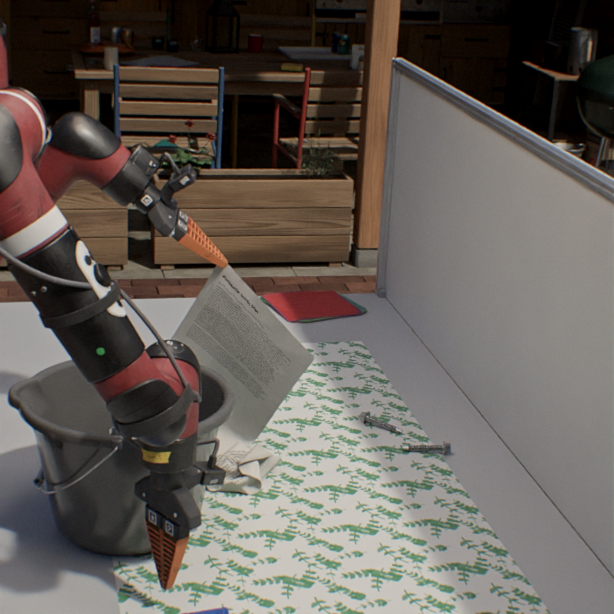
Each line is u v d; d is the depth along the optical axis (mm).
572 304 2188
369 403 2664
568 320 2206
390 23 5564
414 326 3076
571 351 2197
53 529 2117
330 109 5921
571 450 2208
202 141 6246
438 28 9249
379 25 5557
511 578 2042
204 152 5758
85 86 6231
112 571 2004
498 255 2521
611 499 2062
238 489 2254
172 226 2188
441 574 2043
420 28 9223
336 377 2787
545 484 2323
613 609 1973
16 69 8759
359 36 9154
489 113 2507
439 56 9323
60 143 2138
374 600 1962
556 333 2257
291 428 2530
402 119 3125
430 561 2079
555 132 8374
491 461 2438
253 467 2266
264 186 5705
